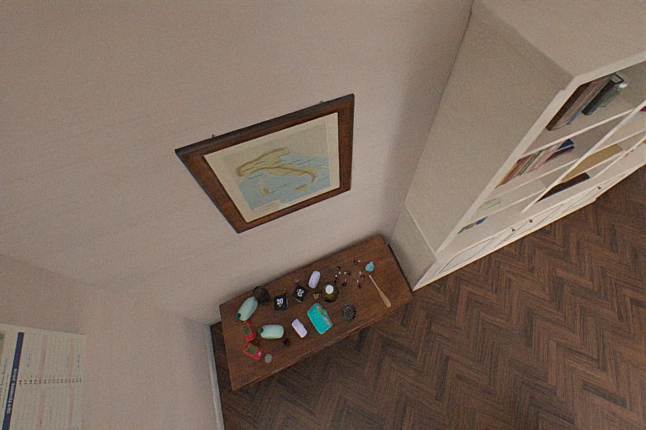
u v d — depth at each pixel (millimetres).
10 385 799
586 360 2124
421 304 2327
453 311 2299
